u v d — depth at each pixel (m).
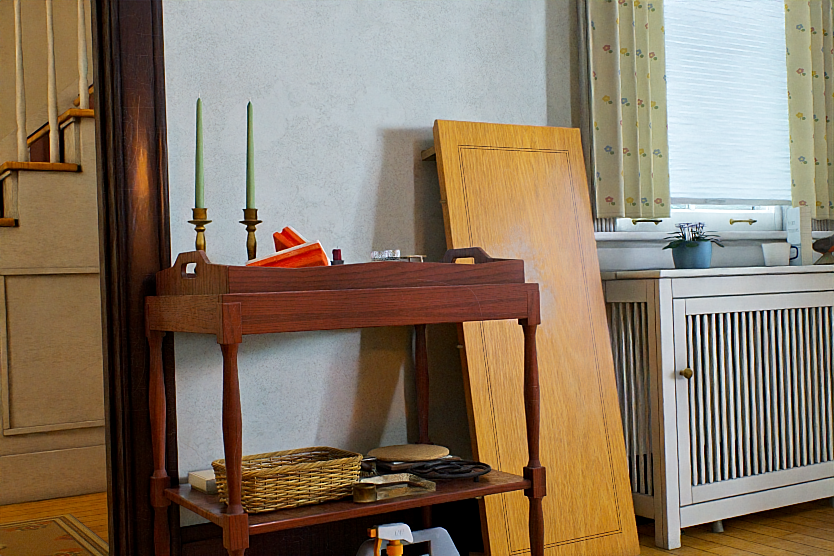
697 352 2.733
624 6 2.843
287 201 2.399
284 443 2.383
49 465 3.603
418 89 2.593
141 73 2.205
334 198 2.463
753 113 3.254
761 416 2.857
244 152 2.345
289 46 2.409
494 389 2.459
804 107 3.217
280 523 1.835
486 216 2.541
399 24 2.568
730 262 3.149
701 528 2.873
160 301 2.091
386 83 2.545
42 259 3.619
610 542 2.555
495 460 2.424
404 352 2.557
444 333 2.620
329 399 2.446
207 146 2.300
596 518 2.546
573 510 2.514
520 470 2.455
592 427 2.592
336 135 2.469
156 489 2.162
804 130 3.217
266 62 2.378
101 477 3.696
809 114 3.213
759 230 3.363
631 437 2.774
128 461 2.180
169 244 2.228
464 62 2.668
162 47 2.228
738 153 3.226
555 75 2.826
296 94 2.416
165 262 2.222
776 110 3.314
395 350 2.543
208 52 2.305
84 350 3.688
